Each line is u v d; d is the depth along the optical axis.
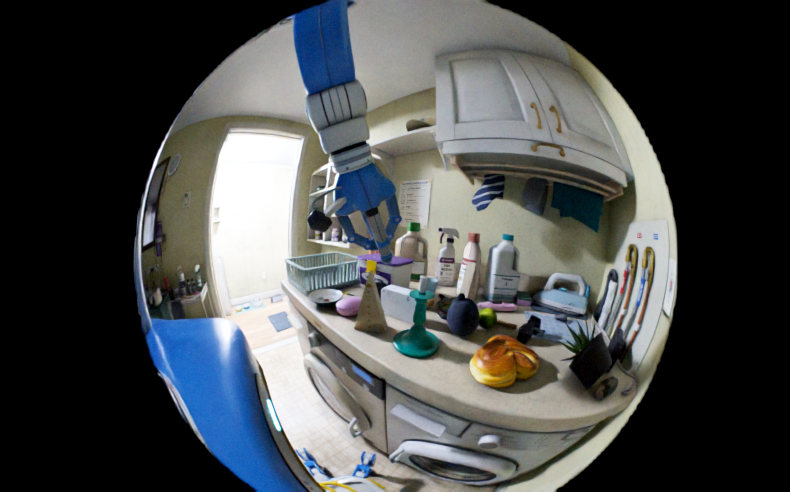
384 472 0.359
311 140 1.176
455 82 0.383
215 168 0.489
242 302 1.763
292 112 0.793
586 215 0.353
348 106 0.133
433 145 0.763
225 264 1.484
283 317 1.776
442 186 0.829
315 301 0.487
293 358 1.176
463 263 0.645
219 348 0.058
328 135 0.153
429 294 0.331
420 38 0.238
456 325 0.360
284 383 0.860
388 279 0.578
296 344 1.380
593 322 0.323
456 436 0.232
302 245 1.407
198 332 0.051
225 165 1.079
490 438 0.171
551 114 0.228
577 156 0.226
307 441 0.450
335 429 0.624
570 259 0.508
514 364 0.222
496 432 0.177
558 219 0.523
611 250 0.323
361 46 0.283
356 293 0.613
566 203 0.398
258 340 1.216
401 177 0.962
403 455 0.308
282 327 1.569
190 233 0.428
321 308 0.467
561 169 0.386
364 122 0.159
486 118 0.376
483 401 0.188
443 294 0.662
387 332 0.392
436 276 0.762
